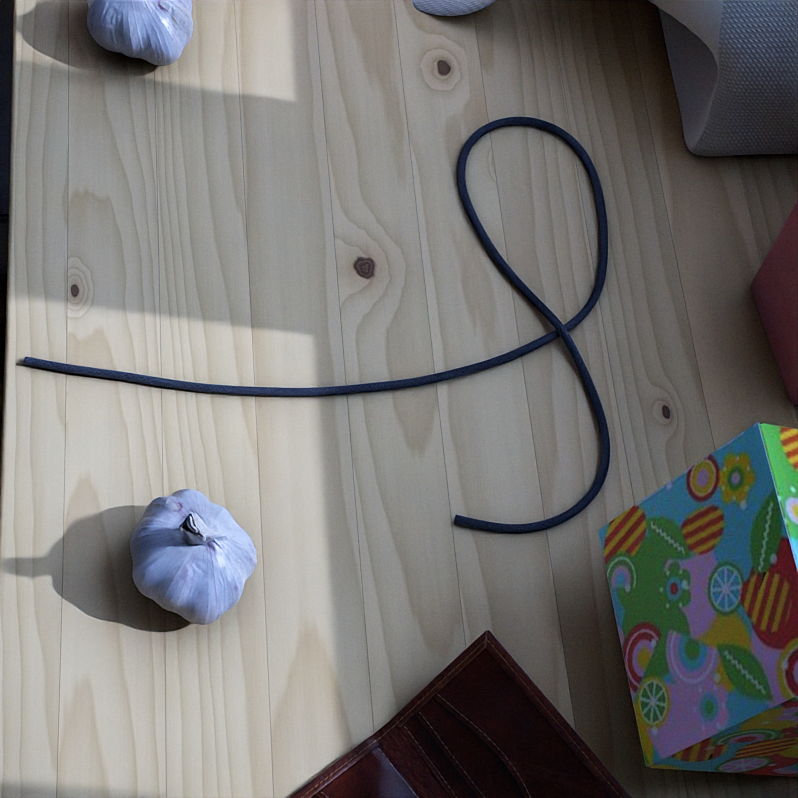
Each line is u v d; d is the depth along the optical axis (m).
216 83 0.891
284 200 0.858
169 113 0.878
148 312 0.815
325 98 0.894
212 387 0.792
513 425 0.805
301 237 0.847
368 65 0.909
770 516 0.636
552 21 0.939
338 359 0.813
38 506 0.757
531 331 0.833
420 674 0.735
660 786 0.722
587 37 0.936
